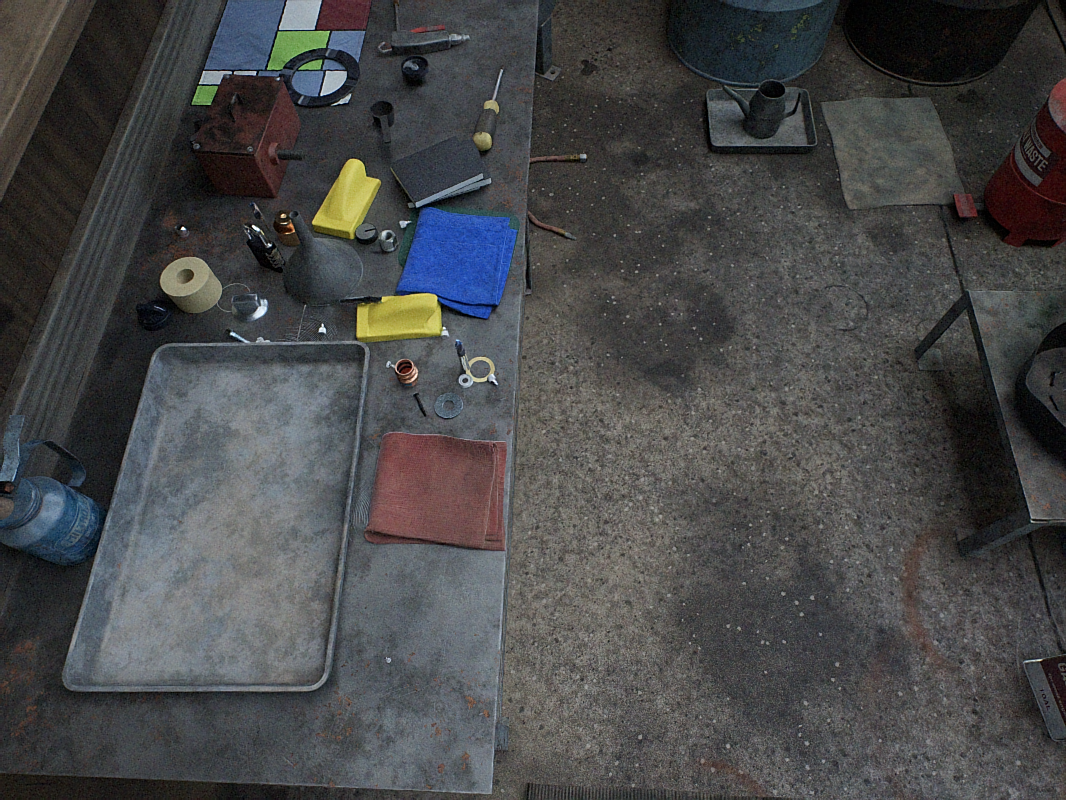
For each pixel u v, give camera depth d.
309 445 0.971
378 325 1.029
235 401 1.005
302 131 1.237
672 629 1.712
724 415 1.956
